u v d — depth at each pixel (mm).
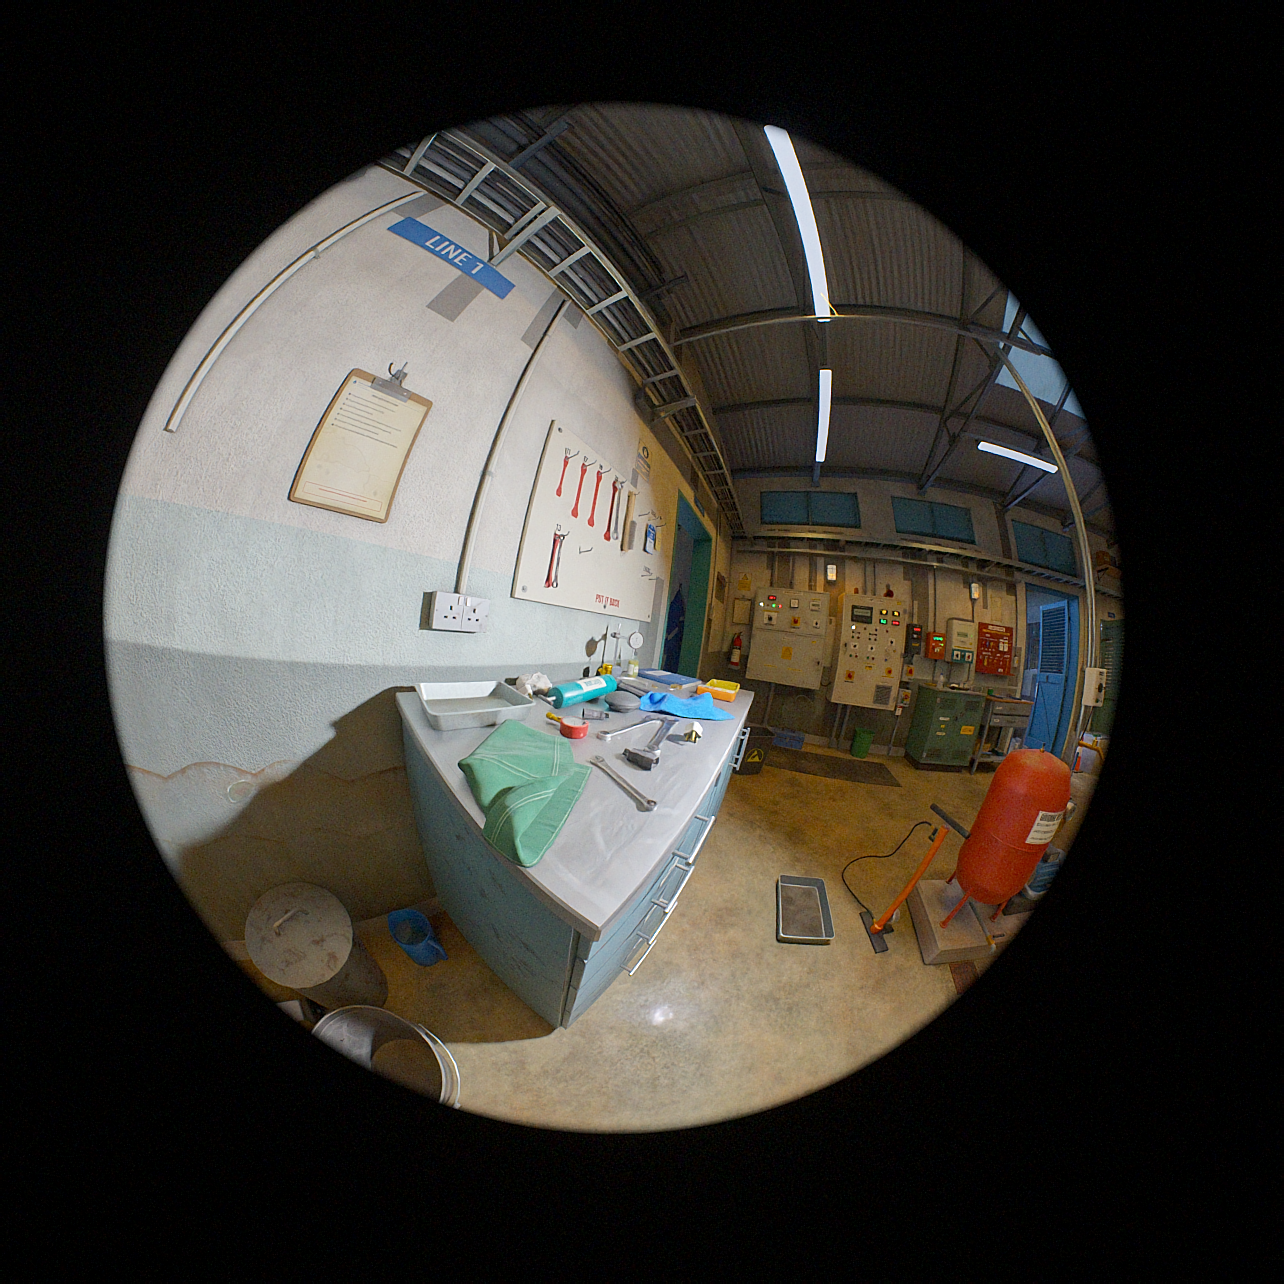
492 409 556
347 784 335
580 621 979
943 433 983
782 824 1139
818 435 1727
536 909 168
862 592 2252
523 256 380
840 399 1527
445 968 233
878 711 1984
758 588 2832
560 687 607
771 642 2687
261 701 197
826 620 2340
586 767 363
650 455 1284
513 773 290
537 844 192
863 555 2148
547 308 568
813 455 2272
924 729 1391
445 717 365
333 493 296
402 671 477
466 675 620
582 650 1005
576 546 892
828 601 2336
